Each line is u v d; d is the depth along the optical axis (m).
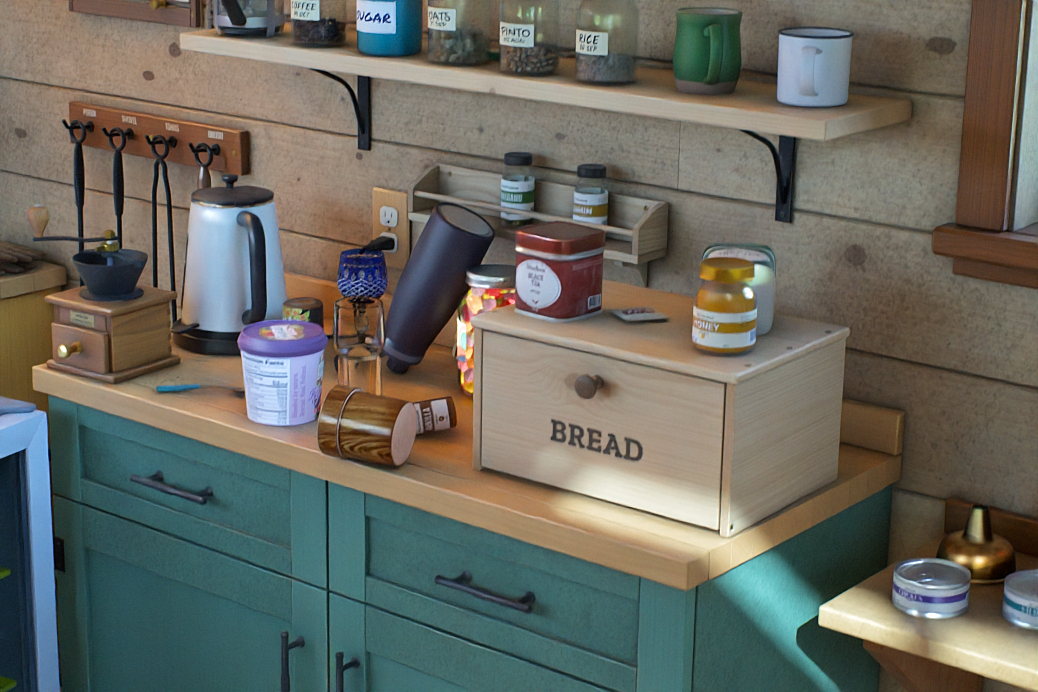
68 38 3.385
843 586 2.498
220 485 2.673
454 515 2.381
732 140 2.605
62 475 2.871
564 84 2.501
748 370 2.209
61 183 3.483
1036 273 2.362
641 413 2.281
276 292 2.930
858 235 2.518
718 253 2.363
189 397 2.710
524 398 2.380
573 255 2.366
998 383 2.440
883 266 2.504
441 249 2.710
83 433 2.834
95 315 2.762
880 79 2.455
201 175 3.167
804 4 2.499
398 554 2.490
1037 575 2.291
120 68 3.318
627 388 2.286
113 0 3.271
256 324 2.642
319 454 2.505
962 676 2.477
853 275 2.534
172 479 2.732
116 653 2.889
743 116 2.342
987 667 2.163
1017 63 2.324
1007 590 2.252
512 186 2.774
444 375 2.827
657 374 2.257
